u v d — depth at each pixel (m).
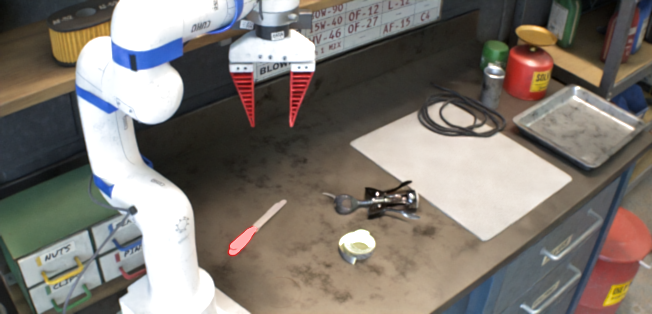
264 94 1.528
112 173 0.924
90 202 1.044
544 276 1.608
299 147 1.495
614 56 1.841
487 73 1.656
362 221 1.304
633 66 2.067
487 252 1.247
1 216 1.002
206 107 1.431
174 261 0.929
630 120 1.627
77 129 1.266
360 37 1.664
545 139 1.513
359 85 1.730
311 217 1.307
